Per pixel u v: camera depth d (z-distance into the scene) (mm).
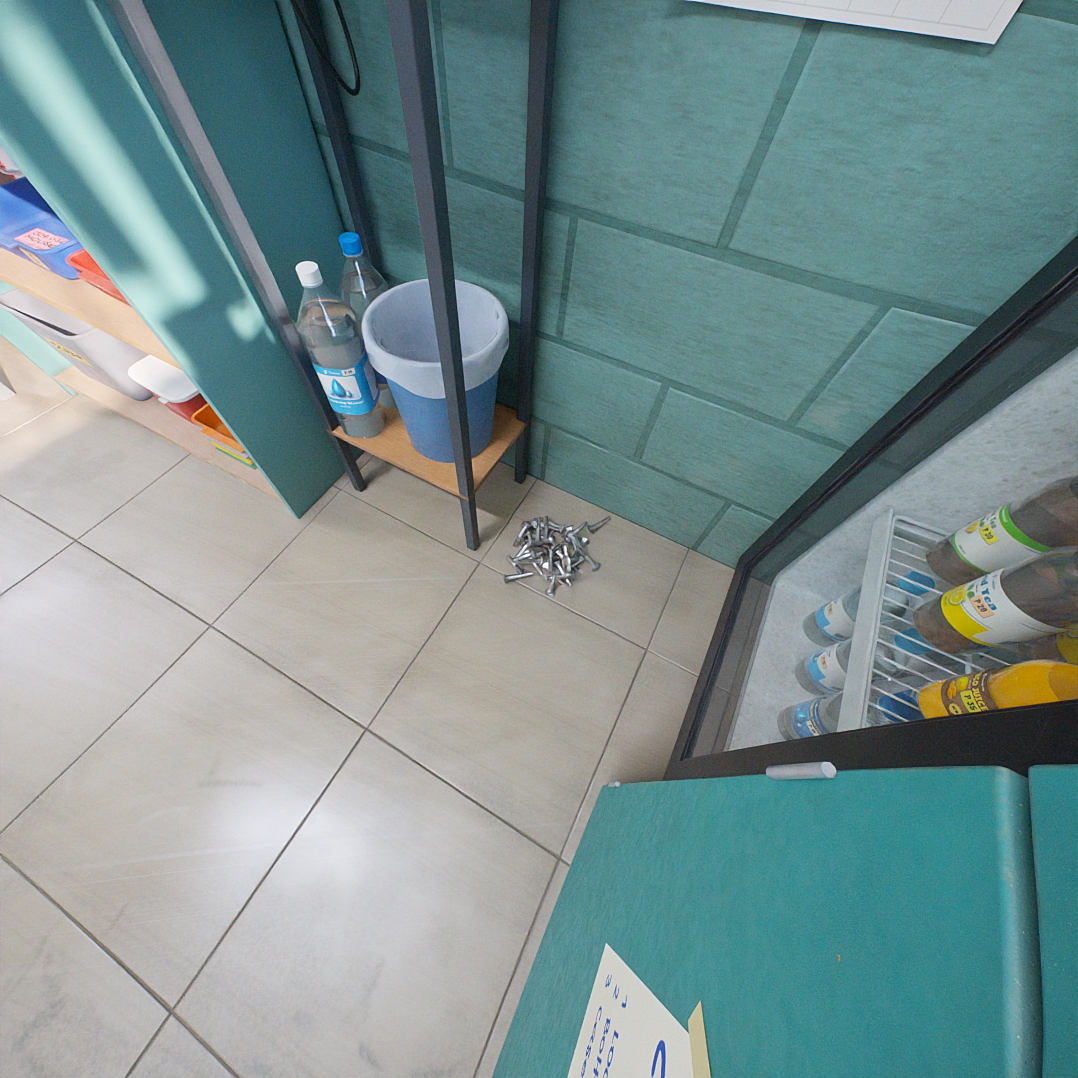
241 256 622
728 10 421
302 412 913
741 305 589
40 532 1015
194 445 1075
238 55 586
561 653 905
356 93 591
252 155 639
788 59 424
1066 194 410
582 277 666
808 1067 162
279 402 852
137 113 528
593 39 476
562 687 871
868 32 395
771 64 431
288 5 602
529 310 715
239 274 687
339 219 796
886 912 158
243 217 589
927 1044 132
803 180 474
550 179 589
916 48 390
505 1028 639
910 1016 139
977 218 441
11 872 719
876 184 453
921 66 395
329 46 610
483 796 775
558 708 852
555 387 860
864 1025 150
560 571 984
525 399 876
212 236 636
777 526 752
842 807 197
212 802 763
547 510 1079
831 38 406
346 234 693
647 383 750
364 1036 634
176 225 596
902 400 533
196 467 1118
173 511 1051
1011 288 466
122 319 724
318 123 698
